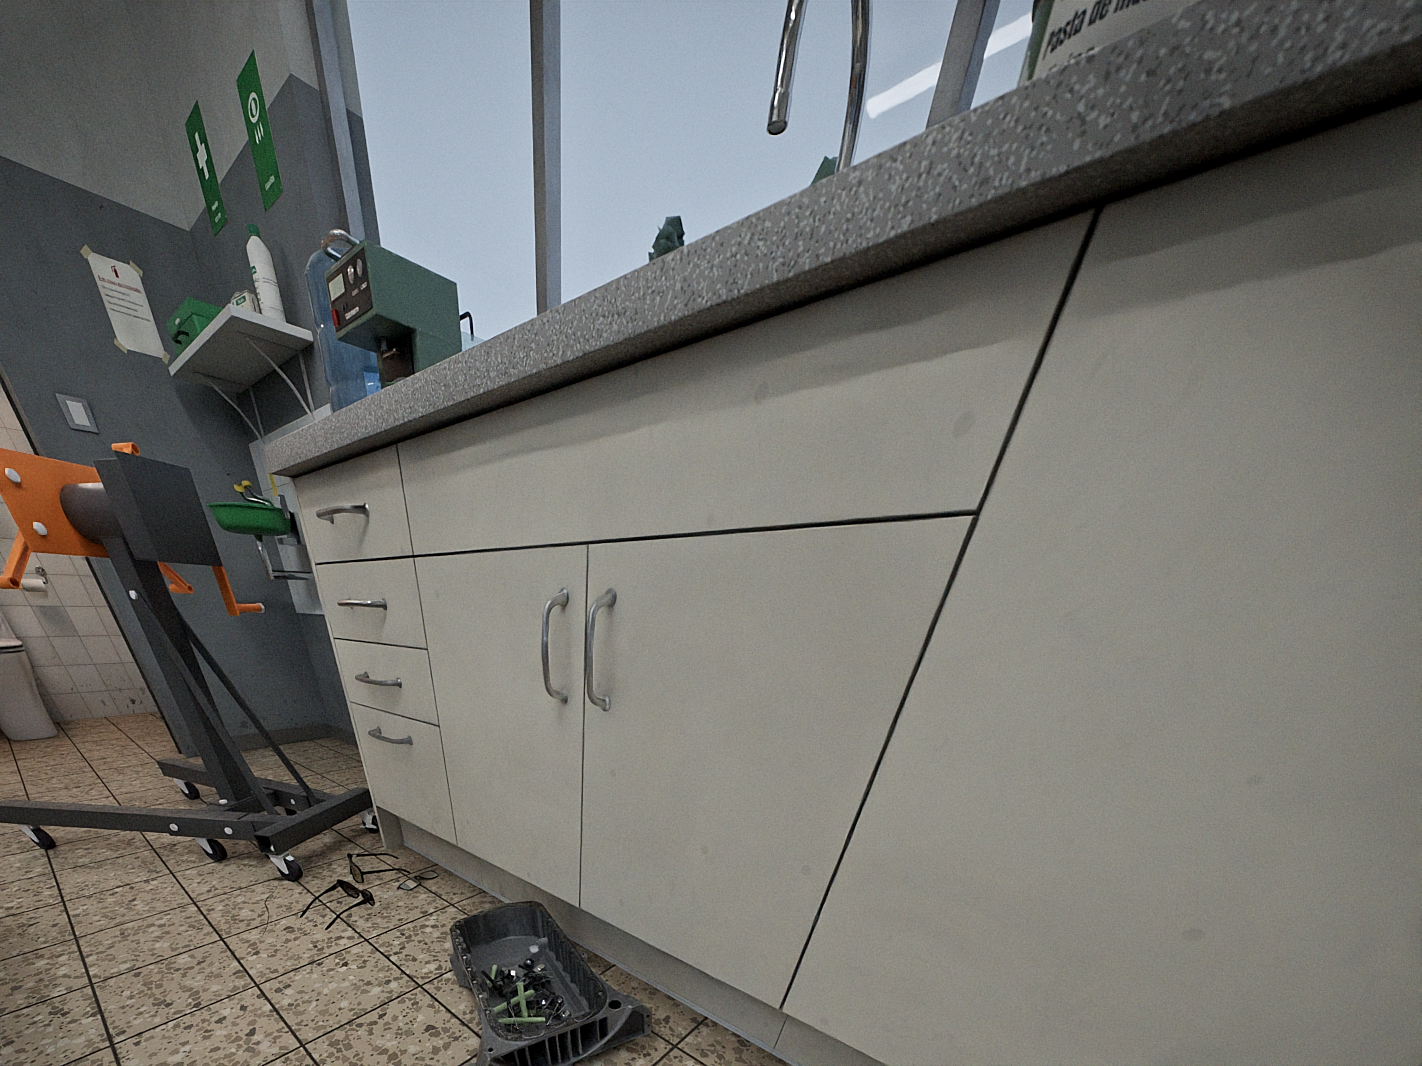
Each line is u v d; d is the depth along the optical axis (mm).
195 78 1438
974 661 429
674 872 774
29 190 1525
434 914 1252
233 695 1355
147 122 1612
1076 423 341
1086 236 311
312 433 860
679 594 580
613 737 741
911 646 454
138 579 1146
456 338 971
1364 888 342
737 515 504
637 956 1025
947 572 416
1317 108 246
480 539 751
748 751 605
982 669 428
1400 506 279
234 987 1004
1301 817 347
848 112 626
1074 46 297
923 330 369
